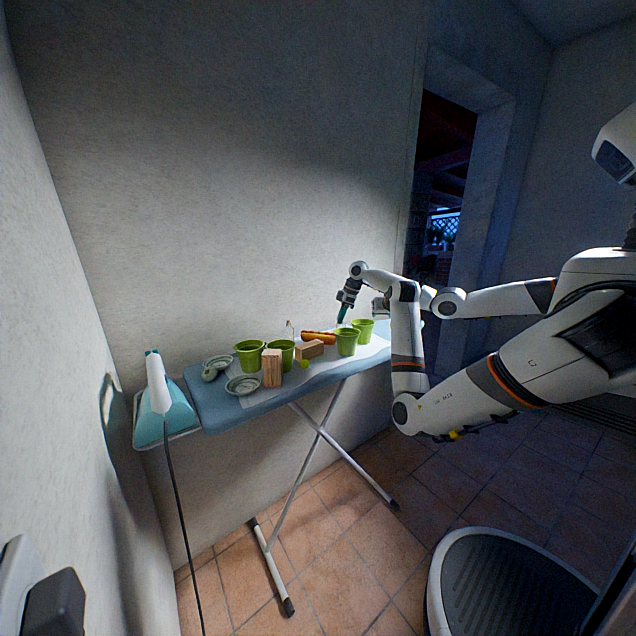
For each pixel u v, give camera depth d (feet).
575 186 5.645
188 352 2.740
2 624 0.463
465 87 4.699
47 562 0.737
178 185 2.333
